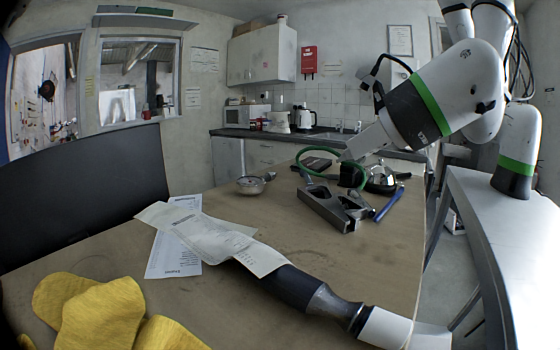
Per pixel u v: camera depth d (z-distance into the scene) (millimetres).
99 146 260
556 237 121
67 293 85
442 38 1980
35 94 1197
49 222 164
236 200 349
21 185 107
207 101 2163
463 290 984
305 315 141
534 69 660
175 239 225
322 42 1849
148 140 353
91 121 1103
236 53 2111
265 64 1927
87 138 235
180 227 251
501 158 353
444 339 529
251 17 2143
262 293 164
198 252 208
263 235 254
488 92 154
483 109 164
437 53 1263
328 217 283
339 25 1693
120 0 910
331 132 1982
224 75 2271
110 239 197
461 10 317
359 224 278
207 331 116
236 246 226
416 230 251
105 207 282
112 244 189
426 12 1183
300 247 232
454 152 2236
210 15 1827
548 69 457
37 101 1340
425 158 1108
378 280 174
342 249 227
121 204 314
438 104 199
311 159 559
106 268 147
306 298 132
